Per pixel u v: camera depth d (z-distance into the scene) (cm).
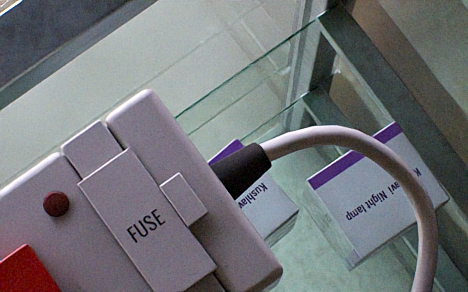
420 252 41.2
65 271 37.8
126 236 37.8
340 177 56.2
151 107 38.6
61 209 38.0
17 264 37.2
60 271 37.8
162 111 38.6
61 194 38.0
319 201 56.4
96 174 38.1
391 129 56.5
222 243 37.9
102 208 37.9
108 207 37.9
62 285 37.7
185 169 38.3
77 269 37.8
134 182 38.0
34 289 37.1
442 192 56.1
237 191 39.6
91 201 37.9
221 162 39.7
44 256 37.8
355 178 56.2
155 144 38.4
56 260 37.8
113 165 38.1
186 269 37.6
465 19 65.8
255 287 37.7
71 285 37.7
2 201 38.1
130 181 38.0
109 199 37.9
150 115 38.5
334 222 56.1
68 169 38.3
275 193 56.1
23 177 38.3
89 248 37.9
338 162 56.3
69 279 37.7
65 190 38.2
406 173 40.9
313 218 62.2
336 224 56.0
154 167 38.3
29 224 38.0
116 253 37.9
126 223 37.8
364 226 55.9
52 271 37.8
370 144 40.5
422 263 41.0
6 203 38.1
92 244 37.9
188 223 37.7
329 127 40.4
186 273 37.6
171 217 37.9
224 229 38.0
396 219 55.9
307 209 62.2
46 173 38.2
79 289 37.7
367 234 55.8
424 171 56.2
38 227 38.0
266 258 37.9
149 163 38.3
